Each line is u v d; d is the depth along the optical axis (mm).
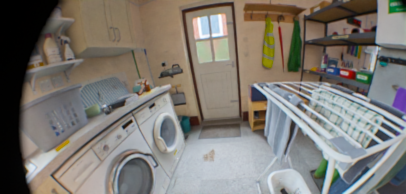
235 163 1285
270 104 564
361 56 1387
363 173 524
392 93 386
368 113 231
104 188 401
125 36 753
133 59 1189
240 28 1356
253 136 1698
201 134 1859
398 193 470
